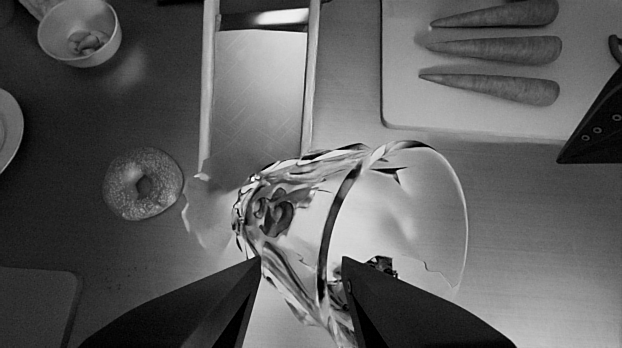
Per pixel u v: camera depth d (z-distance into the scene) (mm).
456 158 432
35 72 462
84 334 361
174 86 459
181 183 405
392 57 464
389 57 464
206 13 368
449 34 478
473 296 379
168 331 72
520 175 426
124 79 461
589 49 473
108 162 423
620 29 485
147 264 385
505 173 426
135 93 454
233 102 386
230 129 389
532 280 385
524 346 364
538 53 439
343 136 439
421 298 92
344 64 474
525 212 411
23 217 399
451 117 436
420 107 440
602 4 499
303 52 380
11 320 352
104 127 438
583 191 420
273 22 377
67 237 393
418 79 453
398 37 475
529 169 428
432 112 438
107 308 369
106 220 400
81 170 419
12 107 428
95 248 389
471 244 397
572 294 381
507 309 375
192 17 496
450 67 460
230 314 100
